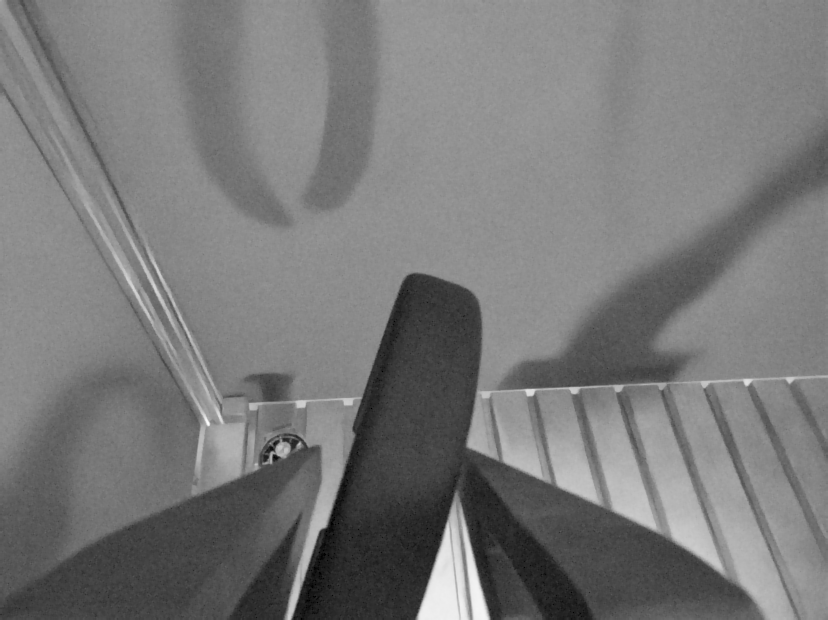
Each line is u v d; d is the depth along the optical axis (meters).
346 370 0.504
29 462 0.259
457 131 0.310
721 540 0.493
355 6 0.253
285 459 0.126
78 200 0.302
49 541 0.273
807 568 0.481
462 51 0.274
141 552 0.079
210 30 0.257
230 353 0.467
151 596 0.069
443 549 0.474
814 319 0.495
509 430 0.535
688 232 0.391
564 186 0.348
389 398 0.123
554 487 0.108
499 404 0.550
